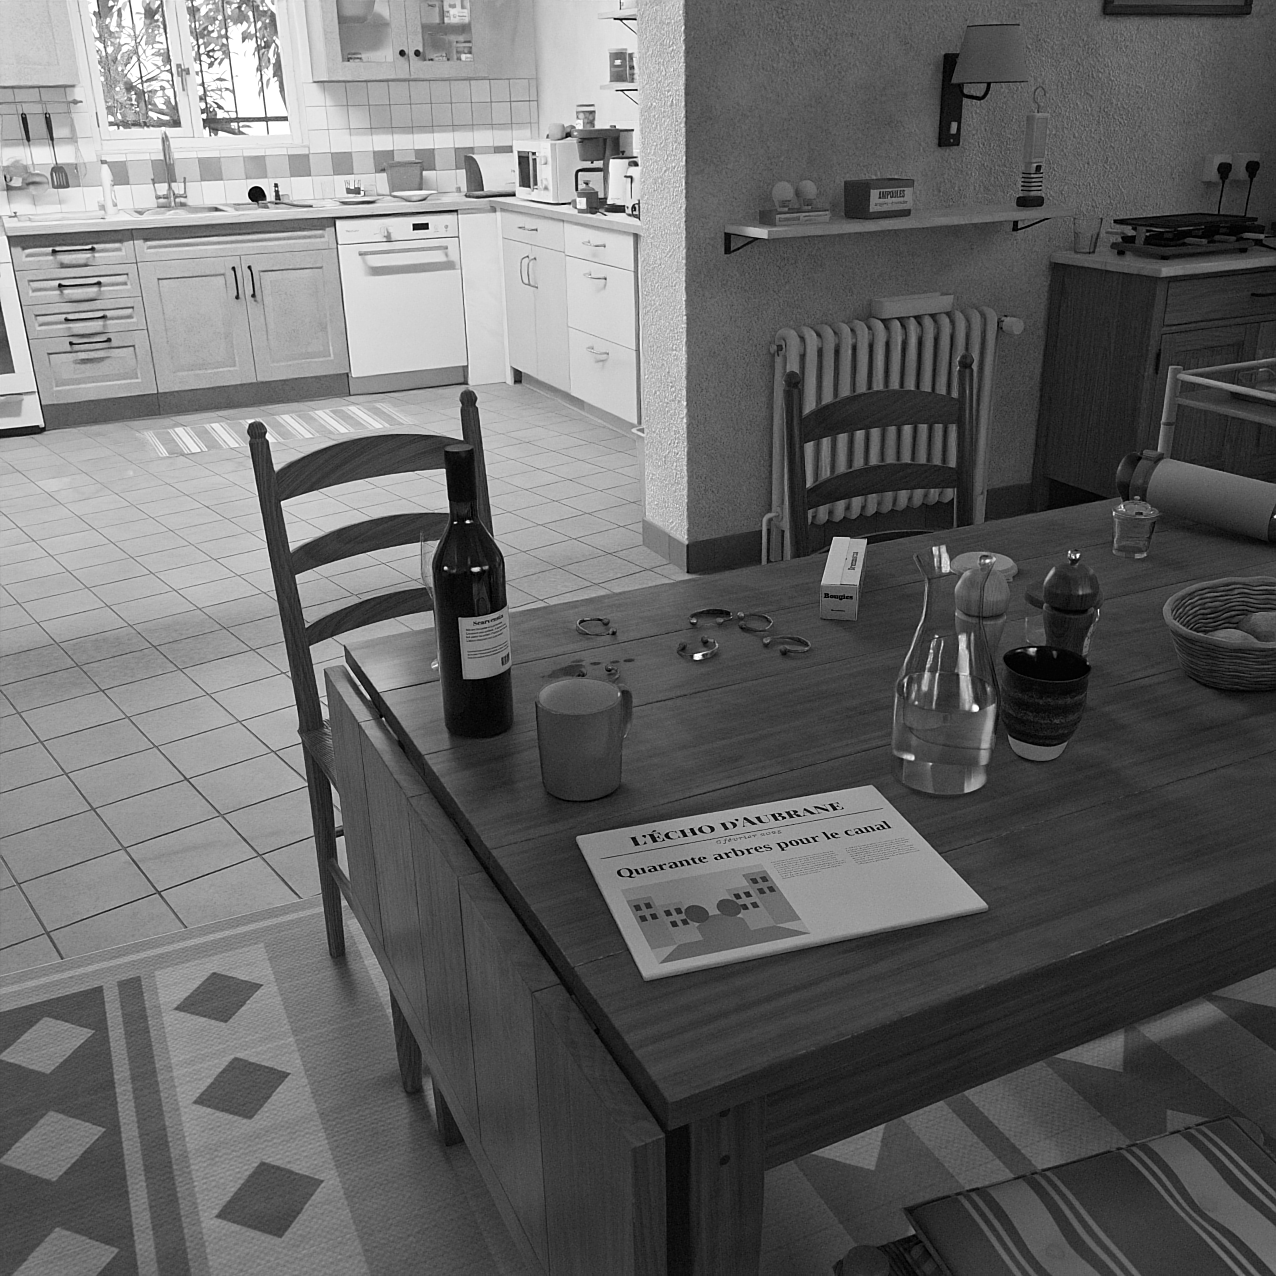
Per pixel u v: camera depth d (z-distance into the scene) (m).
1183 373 2.778
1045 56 3.928
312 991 2.154
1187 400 2.753
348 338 6.294
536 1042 1.022
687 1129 0.927
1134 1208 1.072
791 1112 0.973
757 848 1.131
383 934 1.556
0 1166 1.813
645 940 1.012
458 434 5.694
